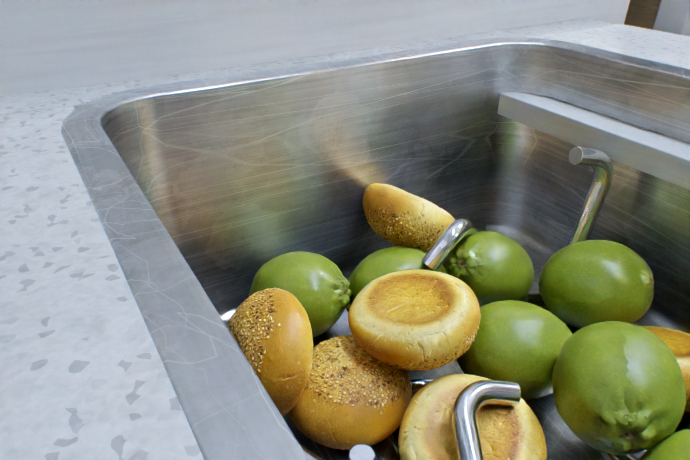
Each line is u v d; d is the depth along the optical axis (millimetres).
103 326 148
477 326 307
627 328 279
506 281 373
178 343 140
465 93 437
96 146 250
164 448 115
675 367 265
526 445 272
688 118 355
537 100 435
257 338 302
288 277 359
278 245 409
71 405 125
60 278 166
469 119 452
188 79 346
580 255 364
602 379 261
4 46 306
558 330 318
